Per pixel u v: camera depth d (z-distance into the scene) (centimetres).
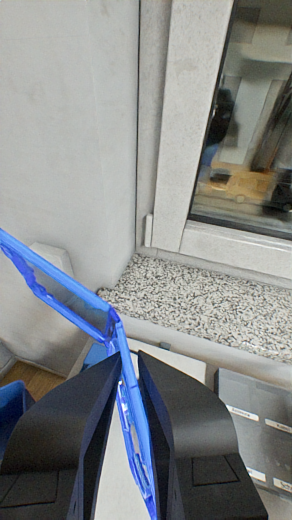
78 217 34.1
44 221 37.1
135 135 36.3
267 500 31.9
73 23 18.9
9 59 22.2
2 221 40.5
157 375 8.5
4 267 52.3
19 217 38.3
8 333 89.6
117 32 23.4
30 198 34.4
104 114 24.8
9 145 29.0
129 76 28.8
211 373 46.1
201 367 47.0
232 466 5.1
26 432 5.1
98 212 32.2
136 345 49.8
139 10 27.2
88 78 21.2
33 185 32.4
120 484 32.0
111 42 22.7
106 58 22.5
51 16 19.0
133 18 26.2
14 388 82.7
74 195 31.4
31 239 41.6
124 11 23.8
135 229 51.2
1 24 20.4
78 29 19.0
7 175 32.6
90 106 22.9
